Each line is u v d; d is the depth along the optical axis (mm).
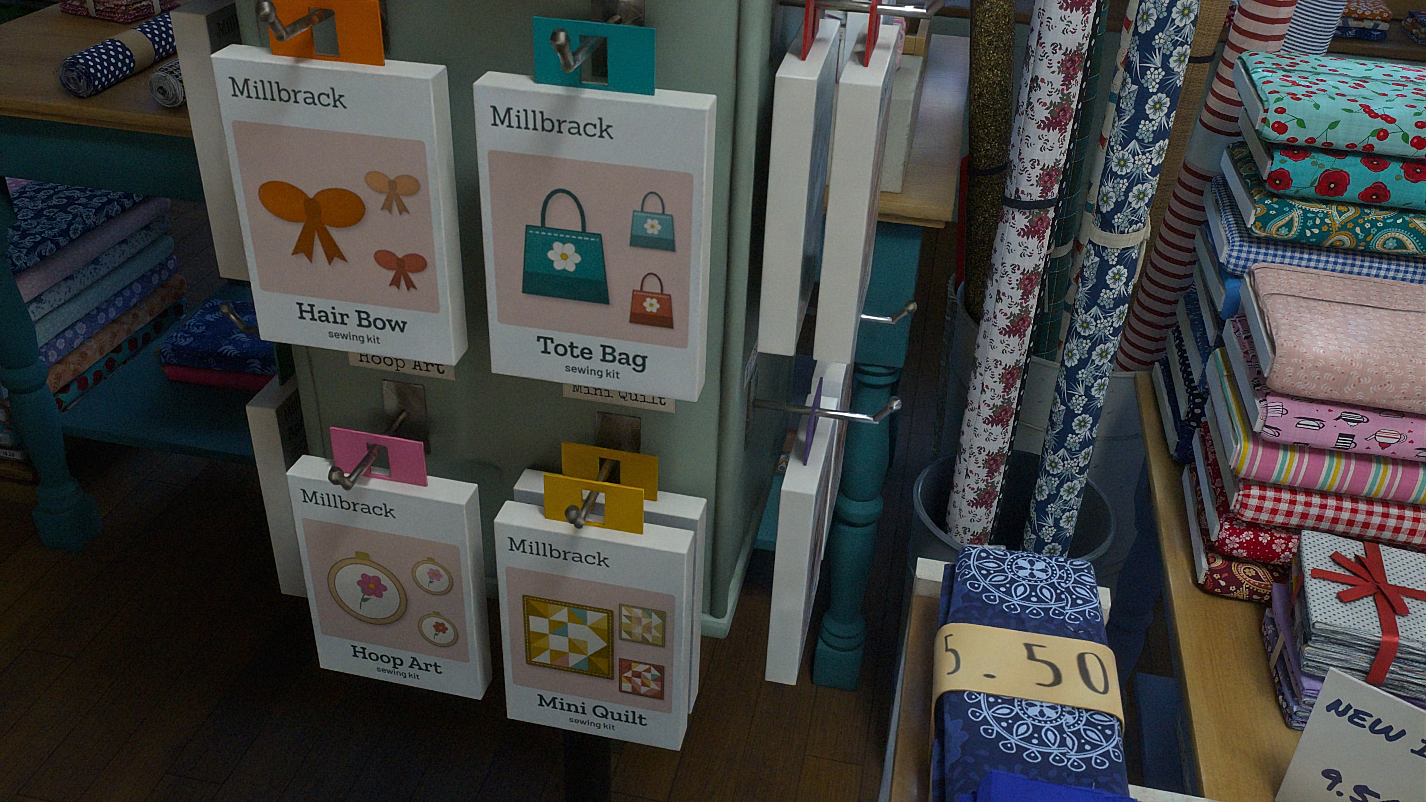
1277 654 1053
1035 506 1357
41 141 1602
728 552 787
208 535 2047
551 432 768
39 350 2035
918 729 612
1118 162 1139
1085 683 565
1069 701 555
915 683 639
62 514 1961
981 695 557
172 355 2024
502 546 737
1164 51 1076
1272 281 1125
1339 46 2872
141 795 1594
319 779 1628
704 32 619
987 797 440
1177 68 1086
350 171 640
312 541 786
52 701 1724
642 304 645
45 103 1529
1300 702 998
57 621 1860
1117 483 1696
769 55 675
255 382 2037
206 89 706
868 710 1774
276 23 566
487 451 786
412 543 767
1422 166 1132
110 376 2080
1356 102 1132
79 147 1595
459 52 651
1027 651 581
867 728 1745
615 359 666
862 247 673
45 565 1967
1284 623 1052
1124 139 1126
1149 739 1589
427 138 622
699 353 656
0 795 1585
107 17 1831
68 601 1898
